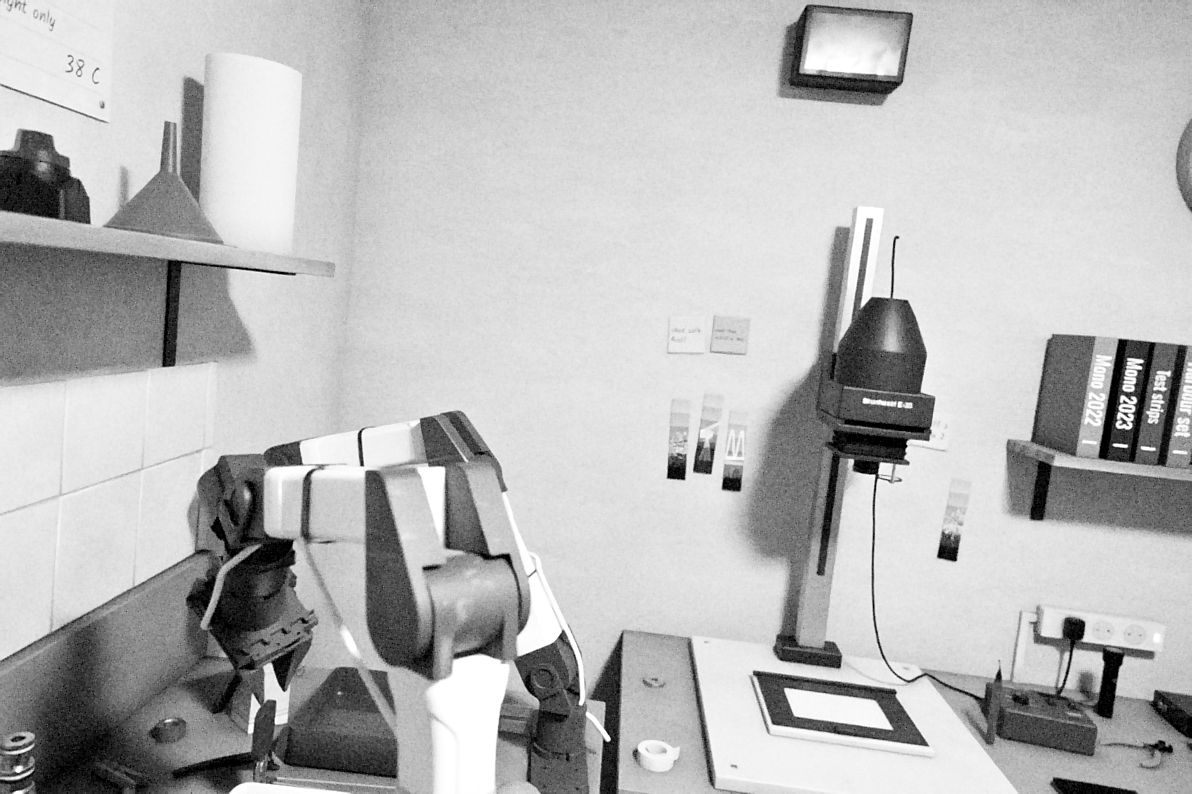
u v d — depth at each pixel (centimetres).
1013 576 182.5
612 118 178.0
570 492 185.2
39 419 91.4
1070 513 180.8
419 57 178.7
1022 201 175.8
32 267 88.7
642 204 179.2
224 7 120.8
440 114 179.5
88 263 97.2
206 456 127.7
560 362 182.9
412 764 56.7
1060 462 160.2
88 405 99.0
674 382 182.1
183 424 120.1
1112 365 159.1
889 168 176.4
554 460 184.8
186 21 111.8
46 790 96.7
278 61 138.8
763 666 169.9
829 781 130.4
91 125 95.4
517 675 189.3
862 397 141.8
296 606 85.6
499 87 178.5
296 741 104.6
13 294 86.5
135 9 101.2
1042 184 175.4
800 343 180.2
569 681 109.3
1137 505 180.1
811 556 172.8
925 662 184.9
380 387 185.1
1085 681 183.7
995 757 149.3
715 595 185.8
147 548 114.8
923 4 173.4
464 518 60.3
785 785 128.0
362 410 185.7
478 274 182.0
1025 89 173.9
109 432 103.5
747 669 167.6
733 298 180.0
